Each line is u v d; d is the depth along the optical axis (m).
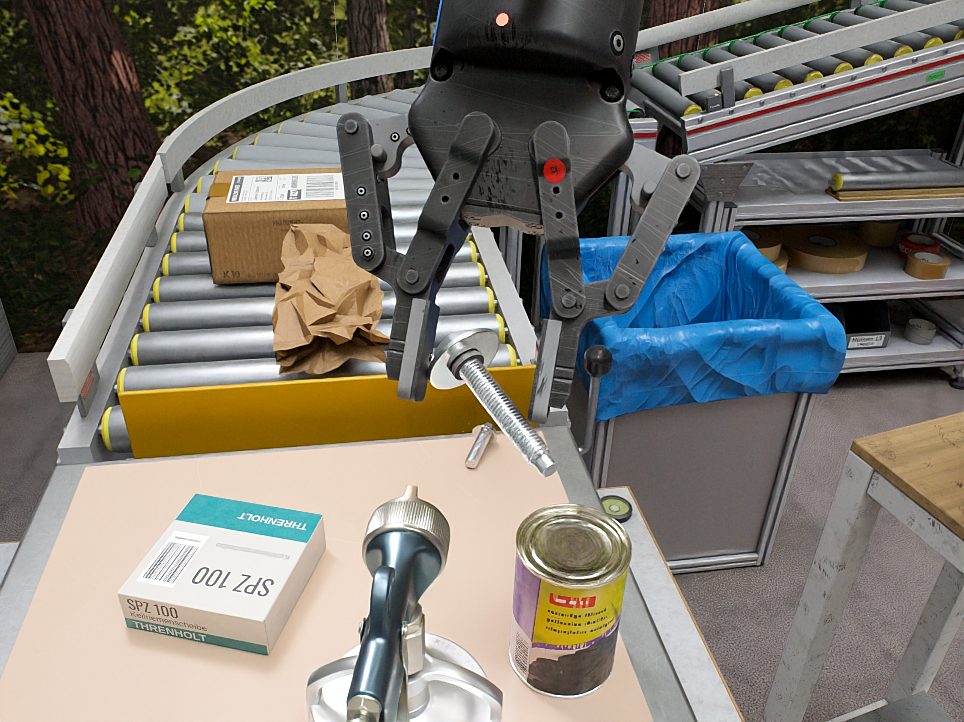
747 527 1.766
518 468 0.764
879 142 2.638
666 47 2.367
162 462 0.759
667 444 1.603
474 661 0.392
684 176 0.282
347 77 1.900
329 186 1.091
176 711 0.536
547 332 0.289
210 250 1.034
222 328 0.971
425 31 2.237
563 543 0.529
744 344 1.479
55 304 2.472
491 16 0.270
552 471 0.288
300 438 0.833
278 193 1.065
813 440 2.239
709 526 1.745
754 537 1.786
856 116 1.939
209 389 0.784
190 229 1.251
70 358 0.759
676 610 0.750
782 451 1.664
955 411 2.379
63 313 2.491
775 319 1.499
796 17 2.383
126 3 2.085
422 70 2.290
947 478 0.908
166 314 1.004
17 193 2.285
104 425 0.815
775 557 1.847
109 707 0.537
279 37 2.186
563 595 0.501
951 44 1.895
